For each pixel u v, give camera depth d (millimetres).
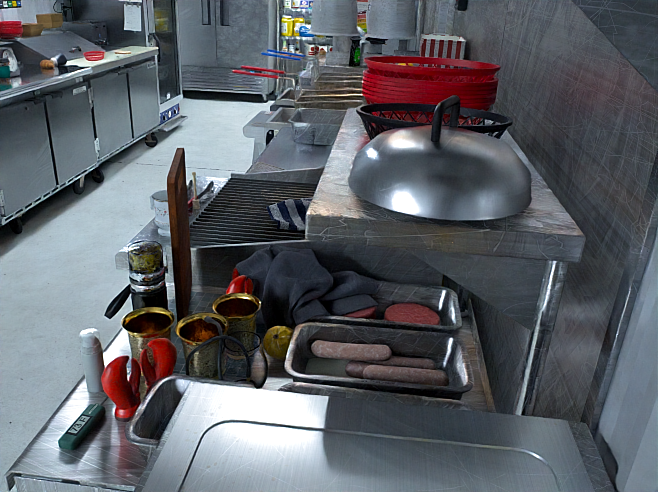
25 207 3696
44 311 2881
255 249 1375
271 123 2889
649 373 511
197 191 1831
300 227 1559
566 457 541
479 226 613
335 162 805
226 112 7245
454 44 1805
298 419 574
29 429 2138
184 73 7758
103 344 2648
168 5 5950
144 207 4212
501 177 640
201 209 1692
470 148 657
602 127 659
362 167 683
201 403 589
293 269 1195
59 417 947
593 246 657
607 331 588
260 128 2906
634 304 552
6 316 2824
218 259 1398
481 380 1084
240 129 6470
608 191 626
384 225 619
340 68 3983
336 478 507
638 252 534
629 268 550
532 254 614
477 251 620
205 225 1578
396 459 531
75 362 2517
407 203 636
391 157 659
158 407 928
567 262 622
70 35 4903
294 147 2524
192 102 7728
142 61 5330
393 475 513
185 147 5710
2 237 3646
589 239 671
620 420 560
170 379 951
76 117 4144
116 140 4845
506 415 591
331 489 496
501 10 1345
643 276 539
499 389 1054
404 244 626
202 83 7786
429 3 4234
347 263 1363
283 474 509
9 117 3398
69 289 3090
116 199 4336
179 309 1162
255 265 1214
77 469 849
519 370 928
